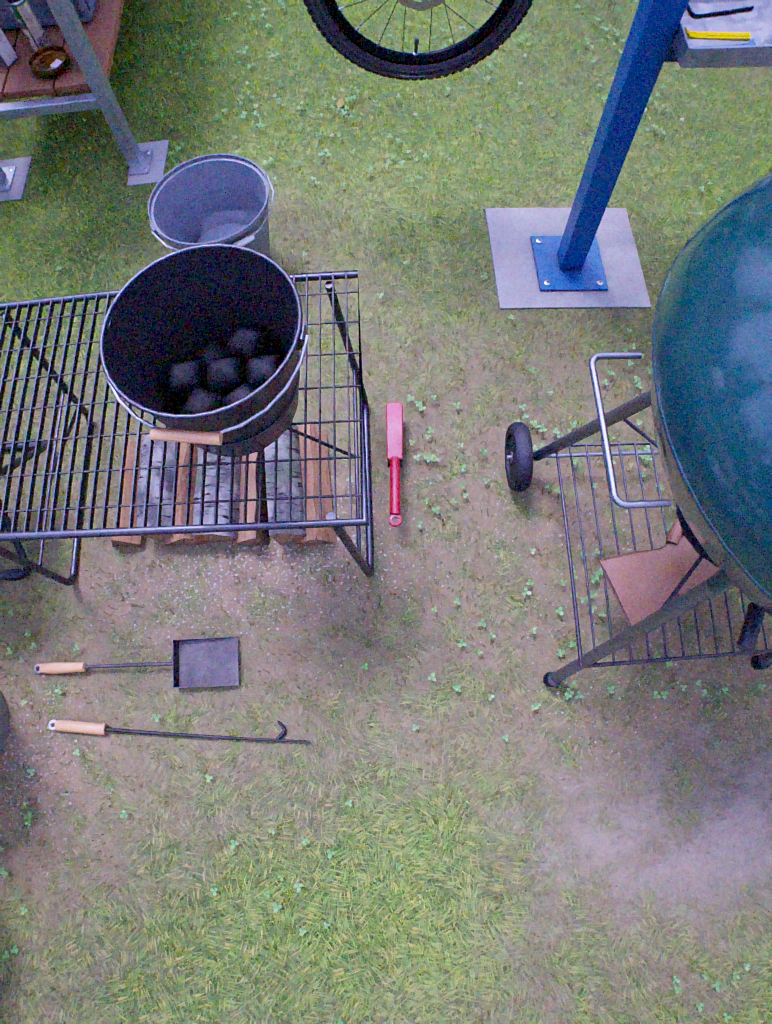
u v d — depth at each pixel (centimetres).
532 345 147.0
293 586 132.0
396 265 155.3
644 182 161.8
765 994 104.5
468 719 122.6
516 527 133.9
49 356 151.9
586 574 112.8
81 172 171.1
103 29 153.0
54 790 120.9
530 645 126.4
